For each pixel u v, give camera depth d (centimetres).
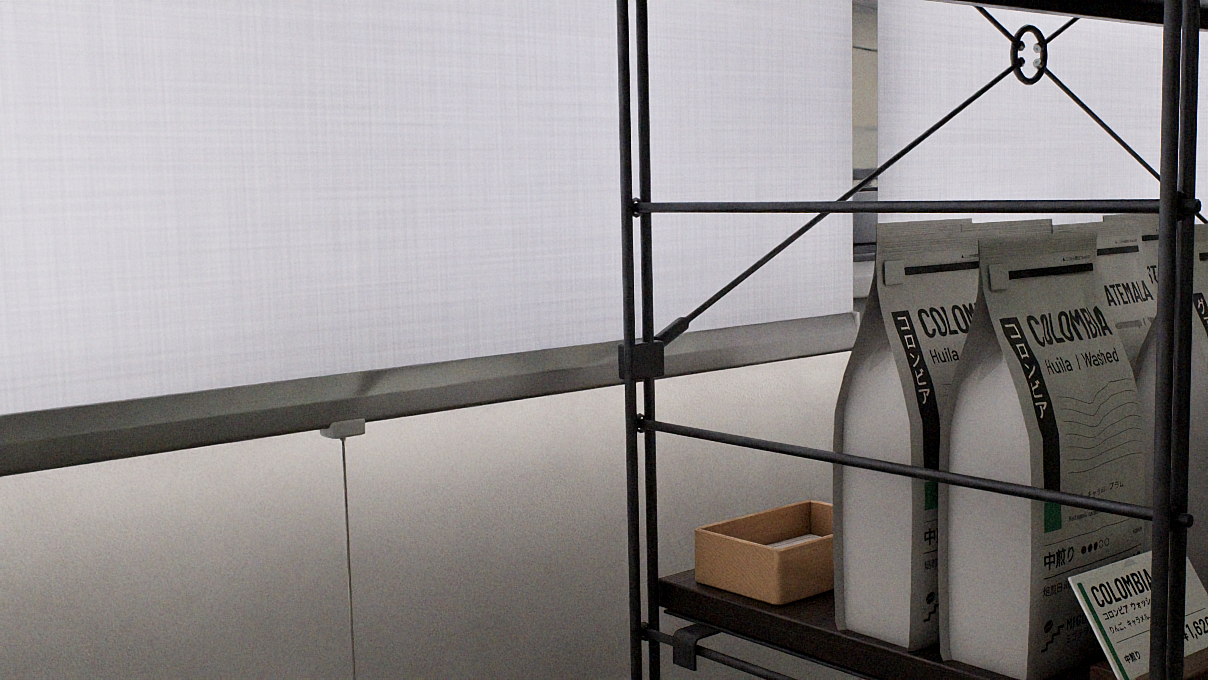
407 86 77.0
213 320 70.5
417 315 78.5
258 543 80.7
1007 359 64.9
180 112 68.6
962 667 68.2
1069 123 121.2
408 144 77.3
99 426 66.5
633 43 87.6
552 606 95.6
